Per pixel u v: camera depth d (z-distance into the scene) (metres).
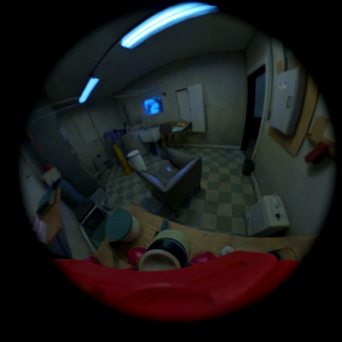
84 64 0.521
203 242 0.278
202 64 1.341
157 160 2.637
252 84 1.183
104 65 0.810
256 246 0.195
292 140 0.455
